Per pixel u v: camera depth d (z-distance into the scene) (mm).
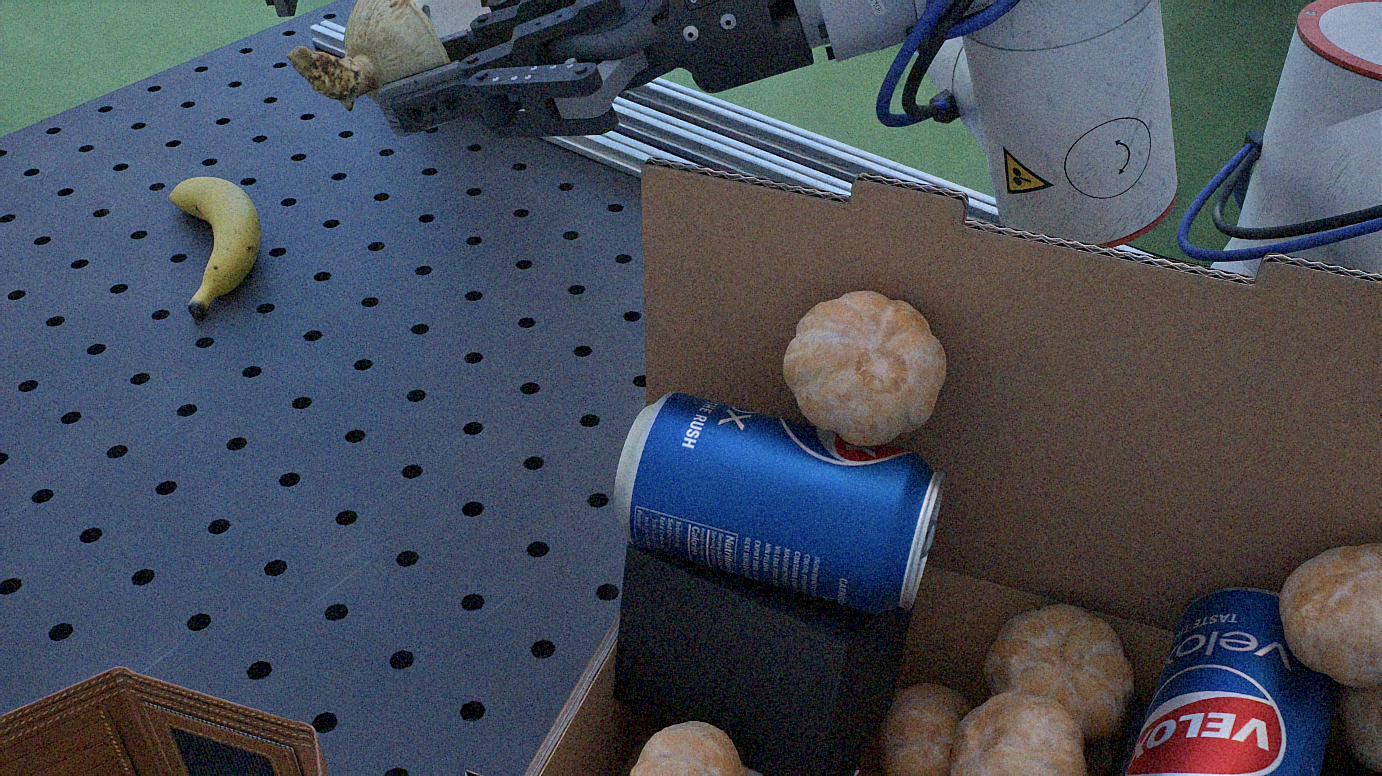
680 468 501
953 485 561
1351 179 673
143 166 1070
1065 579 569
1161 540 537
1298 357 466
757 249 528
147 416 824
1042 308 494
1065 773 486
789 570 497
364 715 646
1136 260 469
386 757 627
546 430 813
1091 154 538
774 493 491
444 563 726
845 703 516
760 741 536
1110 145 536
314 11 1312
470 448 800
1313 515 502
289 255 966
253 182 1057
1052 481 540
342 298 923
